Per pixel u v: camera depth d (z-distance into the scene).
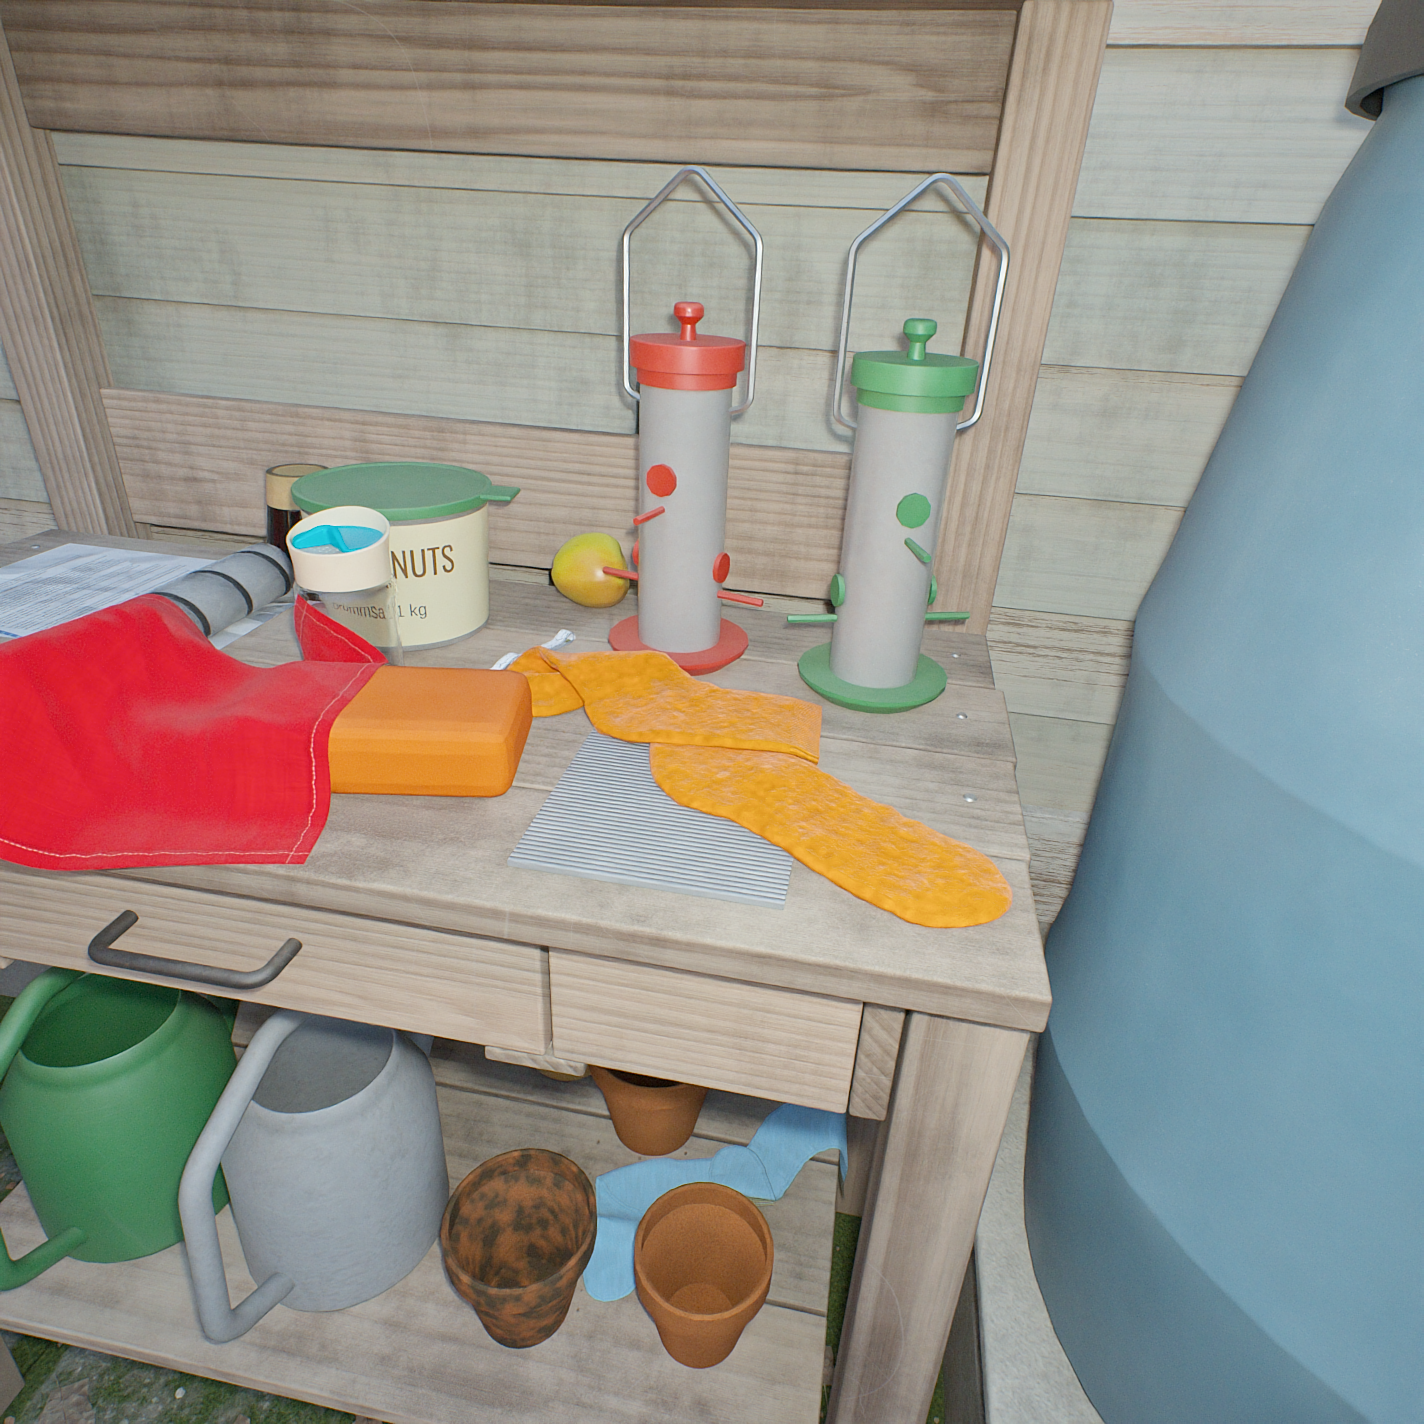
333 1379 0.829
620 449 0.873
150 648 0.591
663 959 0.478
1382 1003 0.411
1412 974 0.397
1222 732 0.466
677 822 0.551
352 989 0.575
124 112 0.825
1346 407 0.418
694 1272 0.903
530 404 0.941
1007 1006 0.449
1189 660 0.501
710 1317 0.775
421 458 0.915
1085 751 0.997
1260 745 0.444
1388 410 0.396
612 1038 0.554
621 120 0.753
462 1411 0.811
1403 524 0.386
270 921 0.562
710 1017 0.531
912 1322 0.602
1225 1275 0.507
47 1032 0.930
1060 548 0.907
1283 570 0.443
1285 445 0.454
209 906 0.566
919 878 0.508
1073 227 0.791
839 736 0.664
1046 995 0.445
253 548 0.812
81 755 0.544
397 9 0.749
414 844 0.528
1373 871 0.399
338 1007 0.585
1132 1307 0.595
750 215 0.833
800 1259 0.939
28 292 0.879
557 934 0.484
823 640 0.817
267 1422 1.010
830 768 0.623
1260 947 0.460
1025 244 0.707
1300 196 0.747
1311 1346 0.474
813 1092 0.542
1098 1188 0.607
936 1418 1.038
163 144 0.896
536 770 0.604
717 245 0.847
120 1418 1.010
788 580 0.898
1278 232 0.767
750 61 0.719
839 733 0.667
